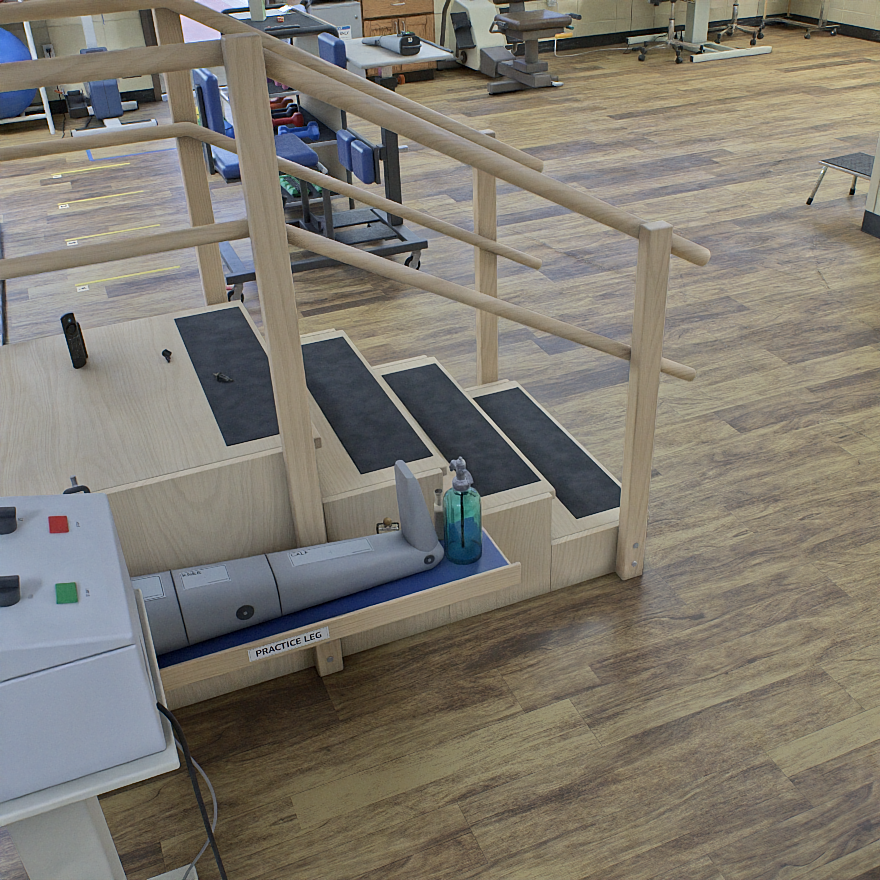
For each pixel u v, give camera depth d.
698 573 2.521
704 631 2.338
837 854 1.815
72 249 1.633
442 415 2.663
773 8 9.338
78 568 1.115
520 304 4.014
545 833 1.882
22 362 2.370
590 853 1.840
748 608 2.400
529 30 6.844
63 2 2.136
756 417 3.173
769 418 3.164
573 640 2.331
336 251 1.807
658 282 2.077
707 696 2.162
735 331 3.719
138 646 1.071
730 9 9.166
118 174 5.907
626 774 1.992
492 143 2.692
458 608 2.384
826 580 2.476
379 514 2.146
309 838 1.893
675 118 6.504
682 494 2.823
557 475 2.661
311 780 2.012
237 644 1.863
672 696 2.167
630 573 2.502
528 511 2.316
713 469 2.926
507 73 7.427
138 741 1.109
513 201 5.152
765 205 4.941
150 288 4.329
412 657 2.304
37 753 1.062
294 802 1.967
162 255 4.678
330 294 4.185
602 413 3.235
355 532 2.145
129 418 2.112
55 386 2.255
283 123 5.055
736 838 1.854
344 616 1.886
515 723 2.119
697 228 4.694
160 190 5.587
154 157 6.204
